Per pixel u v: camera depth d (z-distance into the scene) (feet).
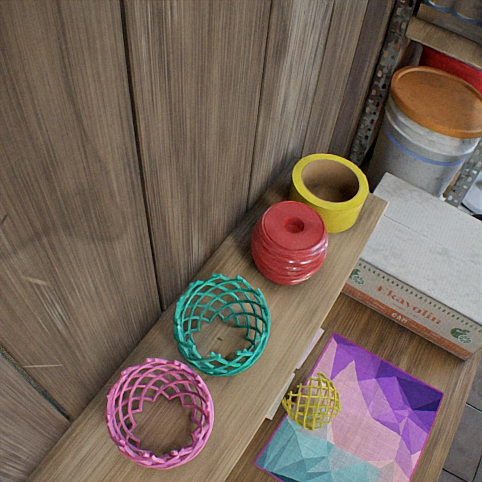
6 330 0.865
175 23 0.871
